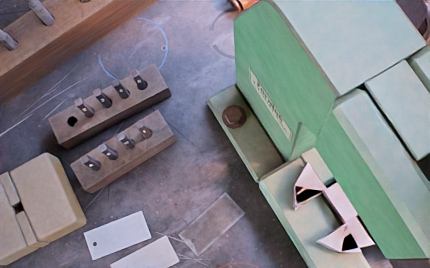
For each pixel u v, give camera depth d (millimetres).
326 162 368
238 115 587
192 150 613
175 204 601
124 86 605
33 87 646
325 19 295
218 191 600
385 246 340
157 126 591
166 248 589
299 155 558
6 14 672
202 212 596
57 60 634
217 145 612
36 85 646
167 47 643
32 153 627
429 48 289
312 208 544
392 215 286
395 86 284
